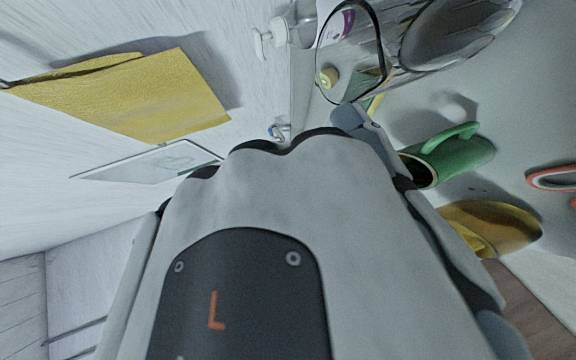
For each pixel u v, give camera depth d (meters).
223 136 0.520
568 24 0.097
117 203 0.766
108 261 1.133
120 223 1.213
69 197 0.539
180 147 0.472
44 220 0.648
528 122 0.131
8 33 0.164
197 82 0.241
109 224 1.117
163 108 0.268
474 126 0.139
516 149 0.146
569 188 0.126
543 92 0.117
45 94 0.188
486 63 0.133
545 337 0.876
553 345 0.864
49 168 0.372
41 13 0.159
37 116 0.252
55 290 1.087
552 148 0.128
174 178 0.698
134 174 0.529
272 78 0.354
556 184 0.137
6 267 1.007
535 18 0.104
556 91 0.113
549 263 0.789
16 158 0.313
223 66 0.284
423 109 0.198
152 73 0.211
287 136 0.727
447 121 0.183
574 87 0.106
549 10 0.099
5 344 0.872
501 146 0.154
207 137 0.491
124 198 0.736
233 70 0.299
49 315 1.038
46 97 0.191
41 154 0.325
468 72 0.145
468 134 0.154
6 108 0.226
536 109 0.124
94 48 0.199
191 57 0.250
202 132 0.456
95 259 1.142
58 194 0.496
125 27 0.191
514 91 0.129
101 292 1.068
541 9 0.101
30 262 1.097
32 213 0.554
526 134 0.136
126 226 1.213
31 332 0.957
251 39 0.257
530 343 0.871
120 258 1.136
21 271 1.046
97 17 0.175
